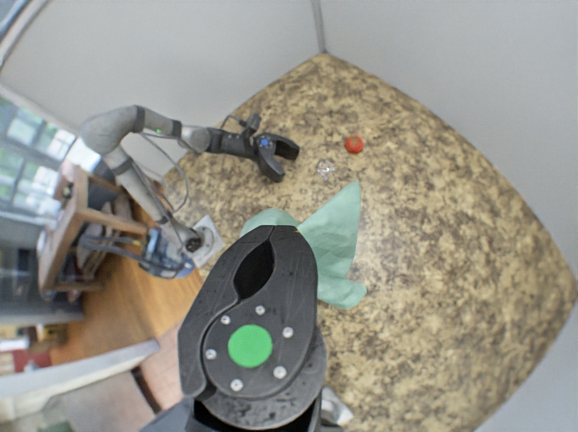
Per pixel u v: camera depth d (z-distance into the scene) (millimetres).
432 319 377
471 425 227
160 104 525
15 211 941
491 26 179
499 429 162
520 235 343
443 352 340
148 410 1081
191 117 648
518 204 363
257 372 55
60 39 180
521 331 269
